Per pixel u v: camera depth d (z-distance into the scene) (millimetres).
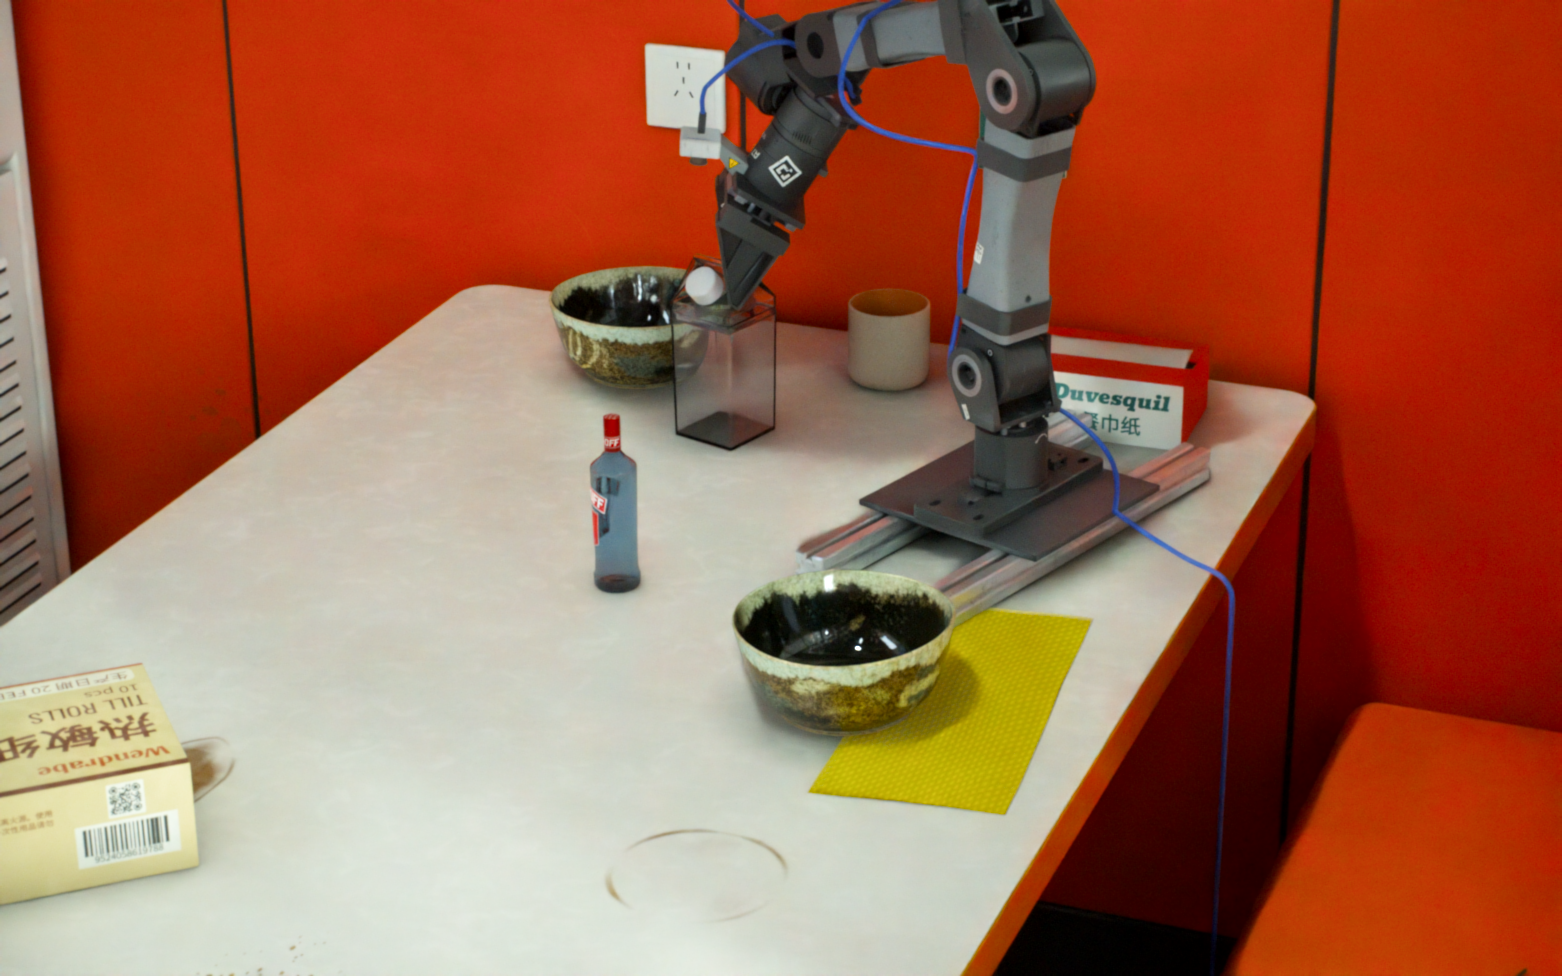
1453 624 3209
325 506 2910
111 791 2283
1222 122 3098
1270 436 3040
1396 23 2998
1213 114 3098
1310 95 3056
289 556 2814
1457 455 3139
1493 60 2978
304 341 3594
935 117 3207
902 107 3216
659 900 2285
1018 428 2792
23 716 2363
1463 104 3004
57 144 3616
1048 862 2370
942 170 3226
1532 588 3163
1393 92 3024
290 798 2423
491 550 2822
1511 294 3057
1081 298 3223
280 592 2748
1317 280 3126
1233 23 3057
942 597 2548
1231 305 3167
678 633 2671
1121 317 3215
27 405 3680
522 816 2395
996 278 2729
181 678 2604
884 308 3189
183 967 2210
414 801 2417
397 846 2357
